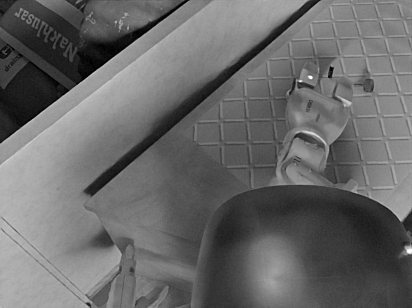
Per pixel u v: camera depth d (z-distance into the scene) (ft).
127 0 2.527
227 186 2.548
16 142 2.144
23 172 2.227
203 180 2.575
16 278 2.713
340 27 3.054
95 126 2.419
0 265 2.527
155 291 2.624
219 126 2.738
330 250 0.668
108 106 2.400
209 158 2.640
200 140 2.699
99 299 3.753
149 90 2.575
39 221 2.550
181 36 2.496
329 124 2.147
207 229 0.822
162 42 2.410
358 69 2.878
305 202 0.750
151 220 2.479
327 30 3.048
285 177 1.884
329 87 2.825
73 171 2.508
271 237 0.697
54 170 2.387
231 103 2.812
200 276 0.751
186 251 2.727
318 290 0.629
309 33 3.045
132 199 2.546
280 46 3.008
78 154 2.453
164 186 2.572
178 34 2.467
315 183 1.861
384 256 0.682
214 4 2.539
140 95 2.542
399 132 2.643
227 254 0.714
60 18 4.075
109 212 2.517
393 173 2.521
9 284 2.697
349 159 2.579
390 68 2.867
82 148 2.448
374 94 2.780
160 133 2.926
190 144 2.692
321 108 2.200
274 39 3.290
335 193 0.783
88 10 2.693
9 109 4.408
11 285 2.718
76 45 4.010
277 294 0.636
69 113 2.219
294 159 1.966
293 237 0.689
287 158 1.970
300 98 2.219
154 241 2.781
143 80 2.483
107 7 2.608
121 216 2.501
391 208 2.426
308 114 2.156
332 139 2.162
